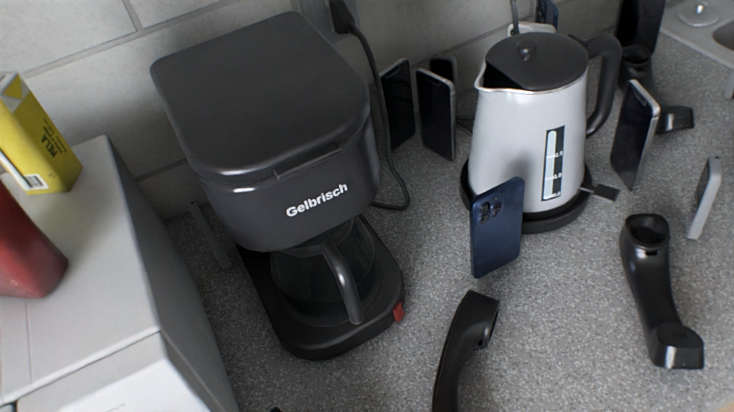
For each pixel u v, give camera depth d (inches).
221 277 31.97
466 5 35.82
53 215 21.79
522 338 26.59
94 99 29.37
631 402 23.89
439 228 31.90
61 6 26.09
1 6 25.06
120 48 28.36
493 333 26.98
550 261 29.26
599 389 24.46
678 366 22.94
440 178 34.61
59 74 27.88
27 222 17.86
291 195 19.97
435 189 34.04
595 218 30.69
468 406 24.81
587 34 42.19
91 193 22.34
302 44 23.24
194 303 27.00
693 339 23.11
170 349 17.57
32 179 22.14
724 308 26.07
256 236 21.05
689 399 23.61
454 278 29.43
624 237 27.86
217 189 19.65
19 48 26.40
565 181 29.00
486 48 38.74
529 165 27.96
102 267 19.53
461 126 36.42
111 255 19.86
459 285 29.09
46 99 28.34
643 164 29.80
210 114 20.85
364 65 35.22
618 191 29.64
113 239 20.39
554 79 25.24
